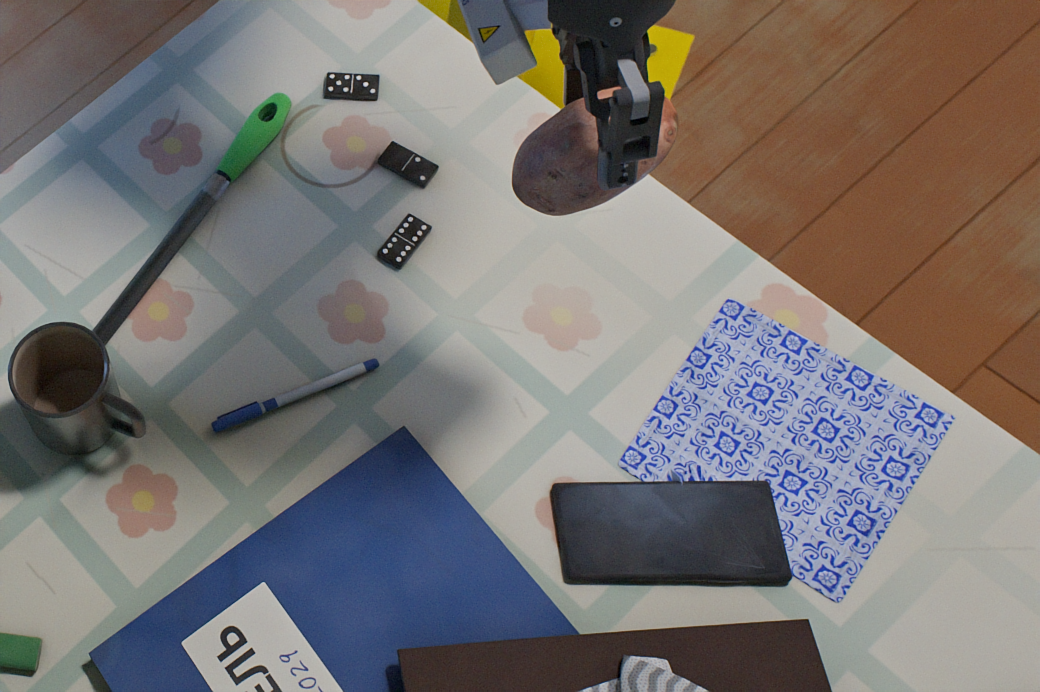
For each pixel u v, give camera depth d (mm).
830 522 1033
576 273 1142
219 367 1137
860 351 1089
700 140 2026
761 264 1130
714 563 1018
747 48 2088
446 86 1238
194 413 1121
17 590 1070
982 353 1845
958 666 985
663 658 971
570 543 1034
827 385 1079
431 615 1013
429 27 1269
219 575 1042
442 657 977
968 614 999
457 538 1037
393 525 1046
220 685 1006
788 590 1015
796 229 1948
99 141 1251
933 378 1836
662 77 2067
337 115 1236
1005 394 1819
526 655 975
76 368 1141
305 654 1010
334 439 1098
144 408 1127
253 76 1265
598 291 1133
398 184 1197
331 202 1196
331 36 1276
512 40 771
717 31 2107
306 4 1295
